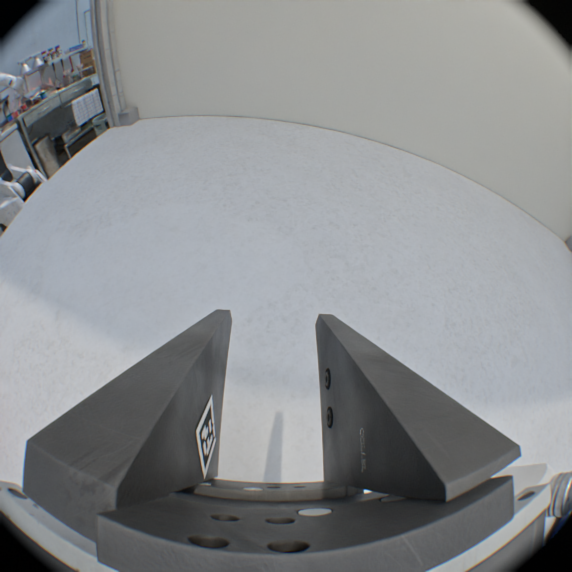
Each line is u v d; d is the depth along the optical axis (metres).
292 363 0.177
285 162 0.328
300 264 0.228
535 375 0.171
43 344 0.151
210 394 0.070
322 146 0.372
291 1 0.210
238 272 0.217
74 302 0.181
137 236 0.231
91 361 0.155
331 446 0.070
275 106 0.403
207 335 0.075
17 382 0.122
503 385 0.168
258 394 0.162
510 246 0.297
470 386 0.169
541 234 0.361
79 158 0.340
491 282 0.243
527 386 0.164
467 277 0.242
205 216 0.253
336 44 0.273
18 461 0.078
